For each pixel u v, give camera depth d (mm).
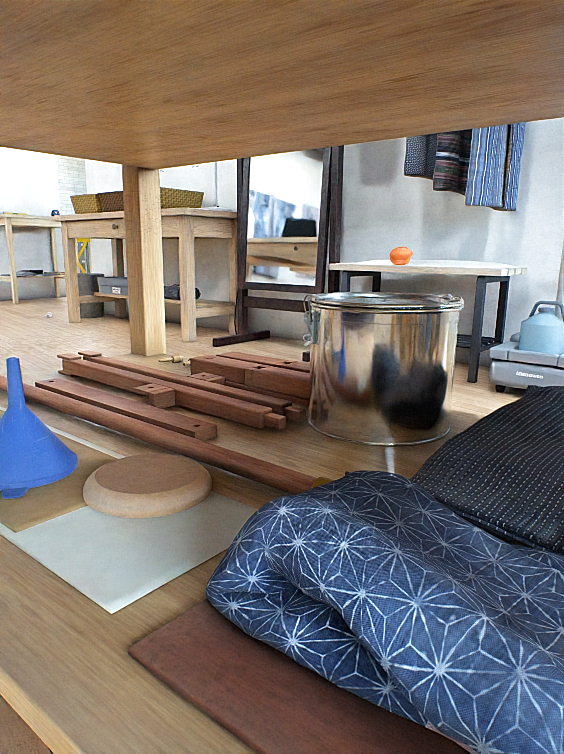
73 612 371
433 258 2592
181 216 2924
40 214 5553
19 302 5220
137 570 419
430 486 531
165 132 825
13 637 346
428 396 695
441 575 315
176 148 954
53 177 5597
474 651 266
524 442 597
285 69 532
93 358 1076
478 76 544
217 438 720
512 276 2380
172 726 283
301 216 2663
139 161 1099
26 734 578
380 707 290
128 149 968
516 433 607
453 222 2502
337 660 300
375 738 271
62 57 504
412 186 2595
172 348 2871
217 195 3398
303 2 388
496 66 514
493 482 531
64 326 3638
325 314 706
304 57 498
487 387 2117
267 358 1040
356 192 2788
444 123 745
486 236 2420
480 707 246
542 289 2313
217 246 3473
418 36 446
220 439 716
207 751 269
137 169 1175
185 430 705
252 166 2824
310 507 368
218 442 705
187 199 3287
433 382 695
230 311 3296
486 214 2404
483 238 2430
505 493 516
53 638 346
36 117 737
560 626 312
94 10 404
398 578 305
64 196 11198
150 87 596
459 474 542
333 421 722
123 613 371
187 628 350
